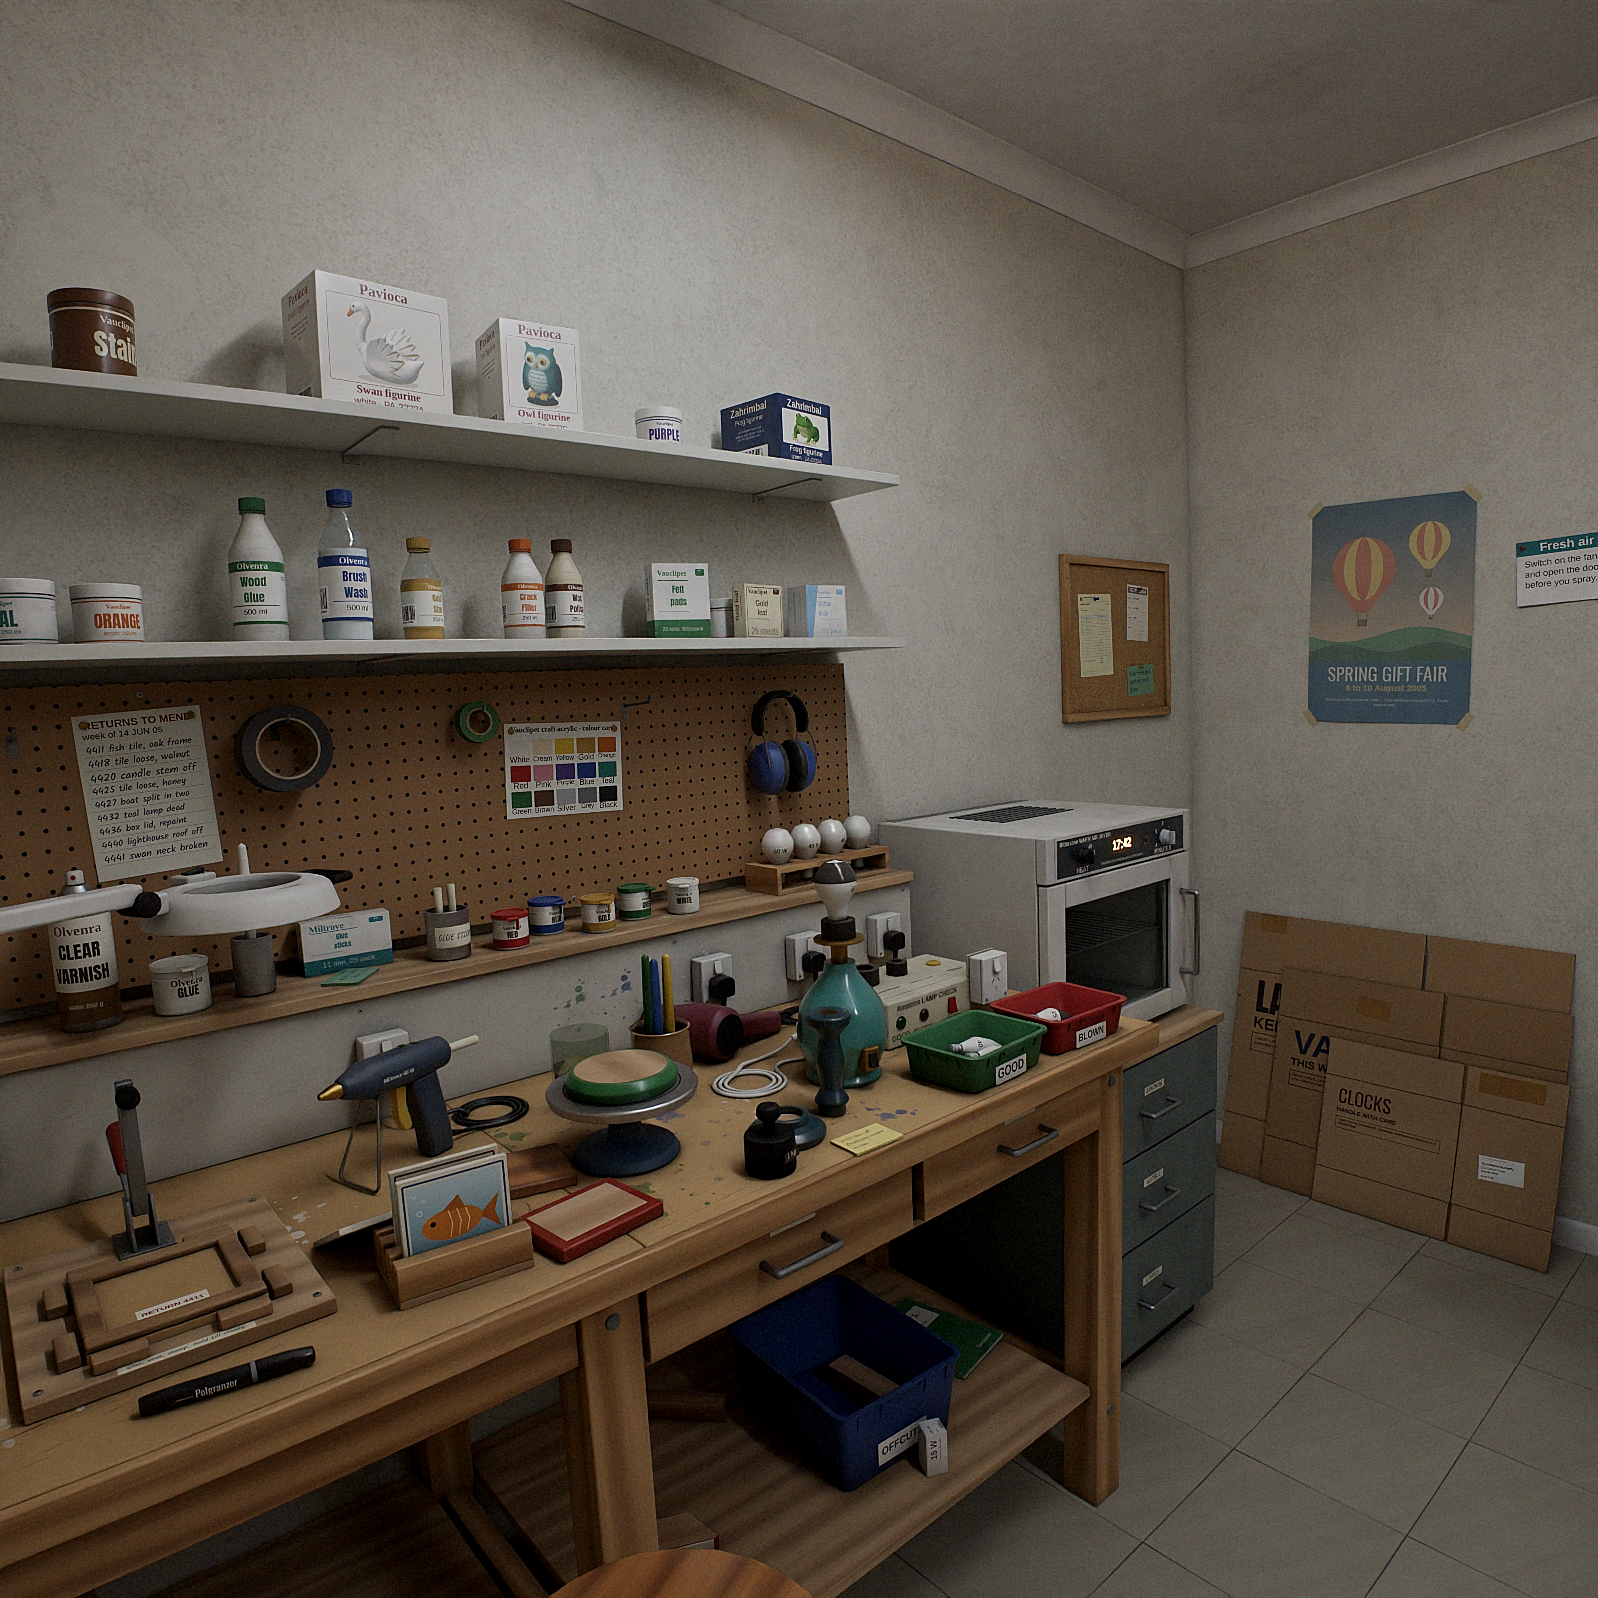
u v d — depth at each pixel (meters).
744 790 1.938
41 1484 0.711
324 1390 0.824
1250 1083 2.894
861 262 2.101
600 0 1.677
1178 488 2.933
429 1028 1.423
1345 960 2.737
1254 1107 2.878
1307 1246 2.493
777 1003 1.830
